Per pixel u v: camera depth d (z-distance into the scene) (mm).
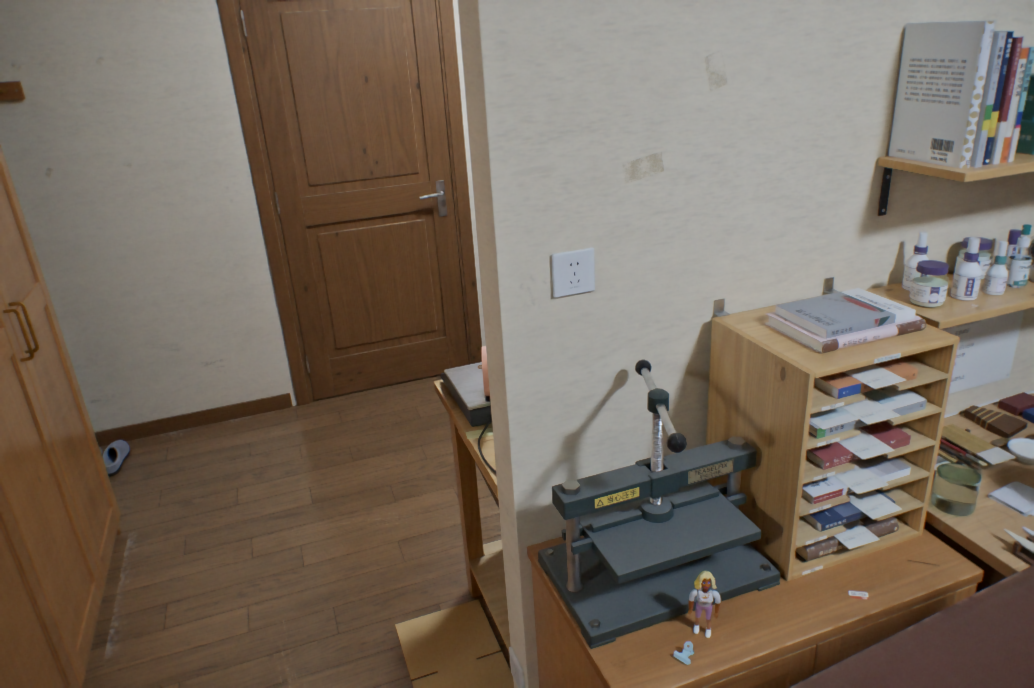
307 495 3091
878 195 1615
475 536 2399
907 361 1476
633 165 1380
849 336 1366
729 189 1474
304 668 2248
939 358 1430
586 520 1440
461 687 2143
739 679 1310
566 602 1422
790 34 1400
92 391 3468
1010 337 1936
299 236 3553
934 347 1375
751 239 1536
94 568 2433
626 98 1328
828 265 1635
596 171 1358
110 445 3436
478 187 1371
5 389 2005
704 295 1544
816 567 1482
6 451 1929
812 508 1417
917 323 1413
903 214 1660
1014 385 2022
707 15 1327
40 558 1993
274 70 3265
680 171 1420
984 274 1700
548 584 1500
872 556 1519
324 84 3361
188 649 2343
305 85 3335
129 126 3145
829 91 1476
